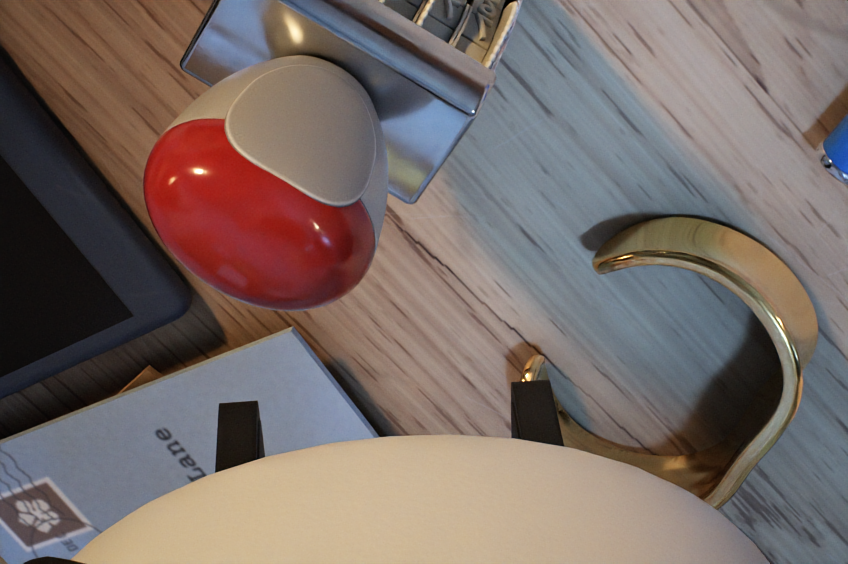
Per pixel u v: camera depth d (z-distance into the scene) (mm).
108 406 402
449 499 150
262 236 243
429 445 158
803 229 348
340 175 248
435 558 143
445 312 379
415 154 284
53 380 415
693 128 340
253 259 245
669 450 387
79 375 412
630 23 331
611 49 334
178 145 245
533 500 151
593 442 386
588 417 387
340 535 146
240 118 247
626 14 330
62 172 369
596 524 150
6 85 361
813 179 341
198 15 350
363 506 149
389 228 369
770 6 323
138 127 368
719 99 336
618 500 154
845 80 328
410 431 400
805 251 351
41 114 366
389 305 381
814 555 395
